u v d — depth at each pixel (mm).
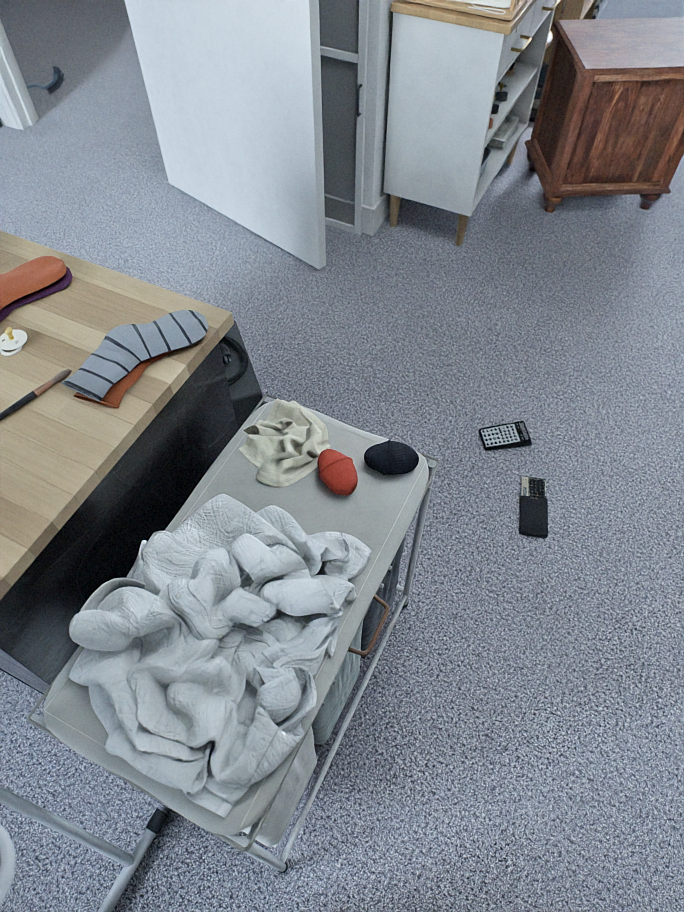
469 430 1969
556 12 3064
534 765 1427
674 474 1876
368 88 2098
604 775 1415
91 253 2464
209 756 792
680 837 1347
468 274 2393
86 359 936
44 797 1390
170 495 1110
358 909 1275
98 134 2965
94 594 885
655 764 1428
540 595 1659
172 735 801
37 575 855
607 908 1277
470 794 1393
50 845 1338
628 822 1363
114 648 844
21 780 1409
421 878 1305
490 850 1333
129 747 780
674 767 1424
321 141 2016
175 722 817
